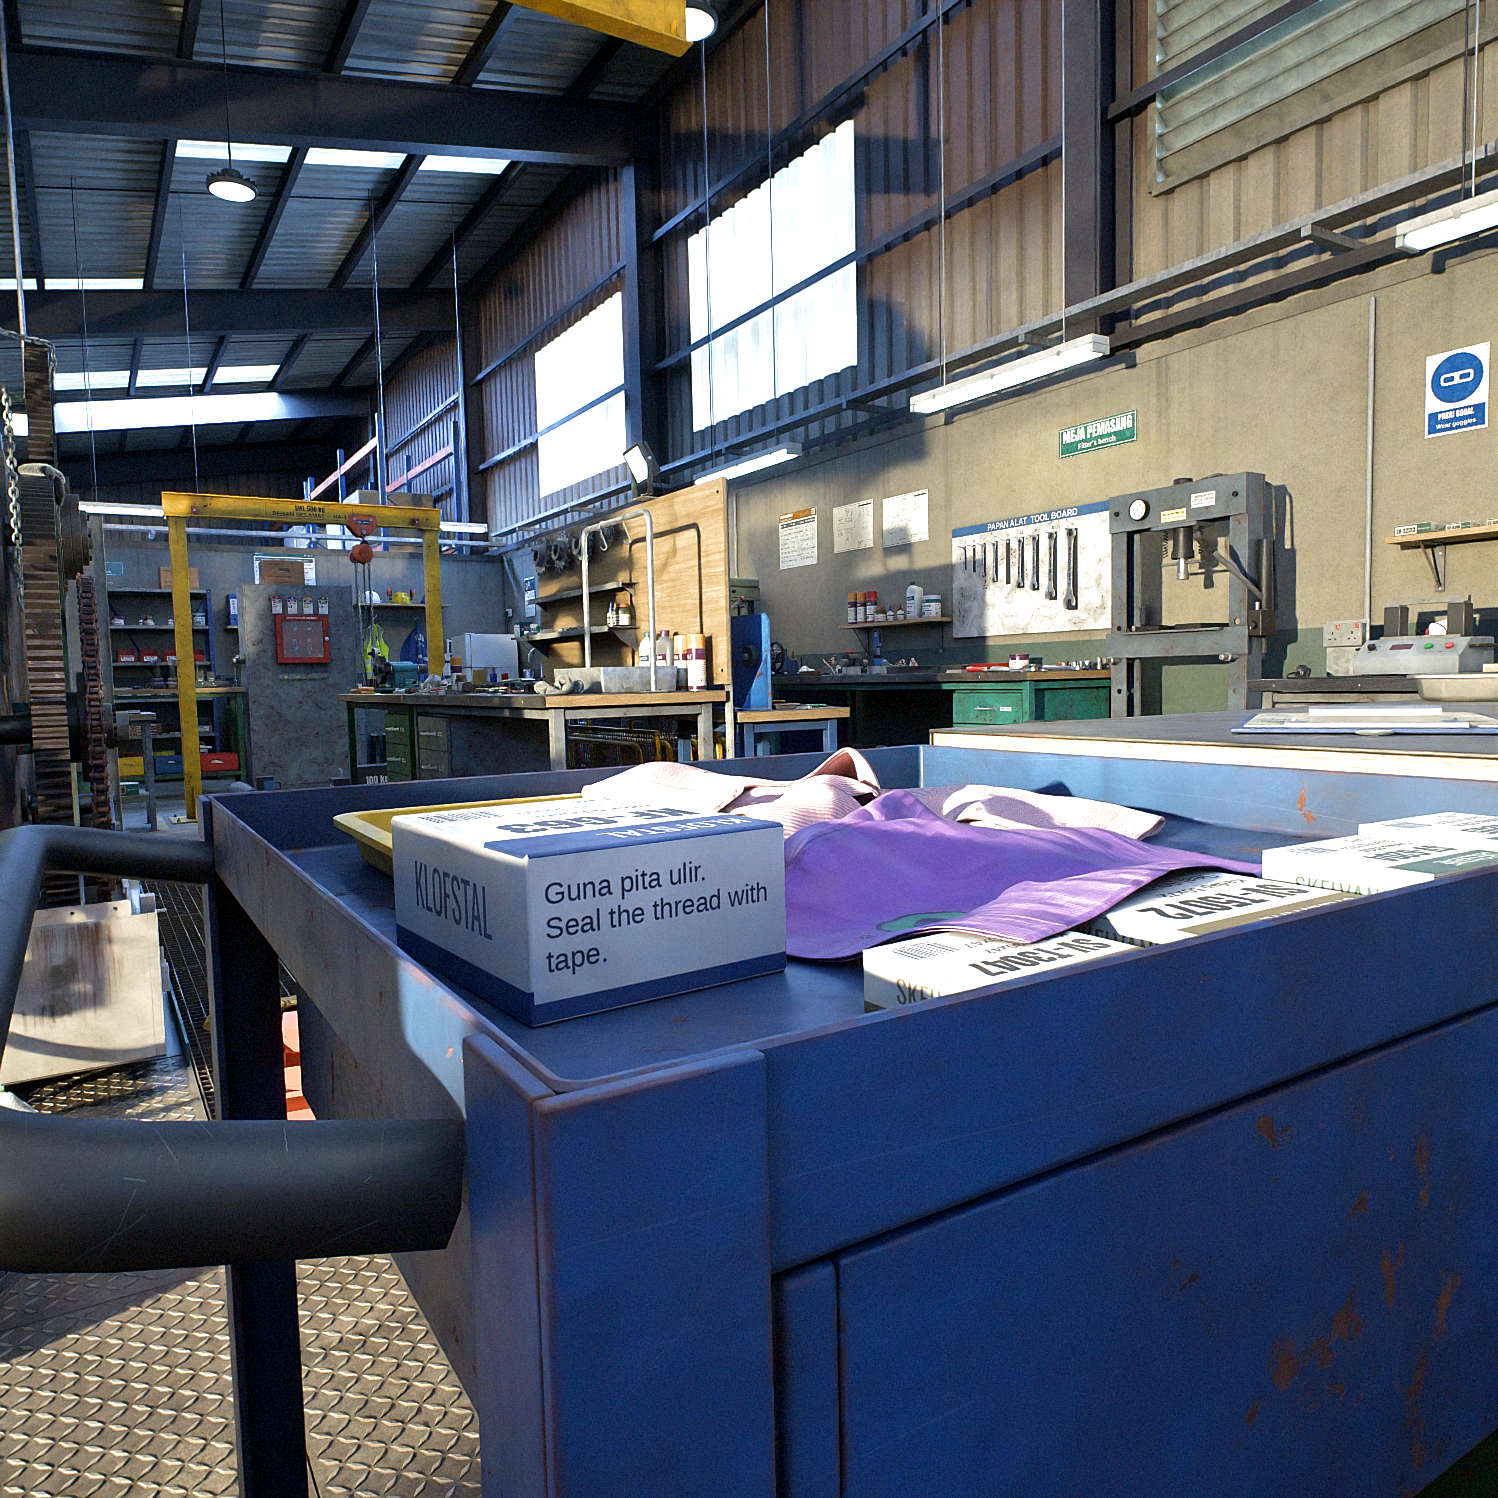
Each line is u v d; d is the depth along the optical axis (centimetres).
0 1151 14.7
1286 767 60.3
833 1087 16.9
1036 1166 19.4
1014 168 575.6
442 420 1517.6
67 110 716.7
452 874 31.7
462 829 32.5
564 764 351.4
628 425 1016.7
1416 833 41.0
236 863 45.5
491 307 1318.3
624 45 828.1
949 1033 18.1
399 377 1695.6
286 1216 15.9
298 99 791.1
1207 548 401.1
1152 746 67.8
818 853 41.5
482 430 1368.0
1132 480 509.1
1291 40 455.1
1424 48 417.2
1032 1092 19.3
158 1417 133.6
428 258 1275.3
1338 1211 25.3
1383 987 25.6
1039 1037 19.3
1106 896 32.4
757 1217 15.7
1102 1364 21.0
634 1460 14.8
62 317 1134.4
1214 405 470.6
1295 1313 24.6
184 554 731.4
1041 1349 20.0
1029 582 565.5
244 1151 16.0
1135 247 532.6
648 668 373.8
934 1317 18.5
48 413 330.6
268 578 928.2
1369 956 25.1
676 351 929.2
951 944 28.8
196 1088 243.6
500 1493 16.4
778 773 74.8
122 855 49.3
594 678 369.8
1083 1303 20.6
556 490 1176.3
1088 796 68.1
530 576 1189.6
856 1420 17.7
